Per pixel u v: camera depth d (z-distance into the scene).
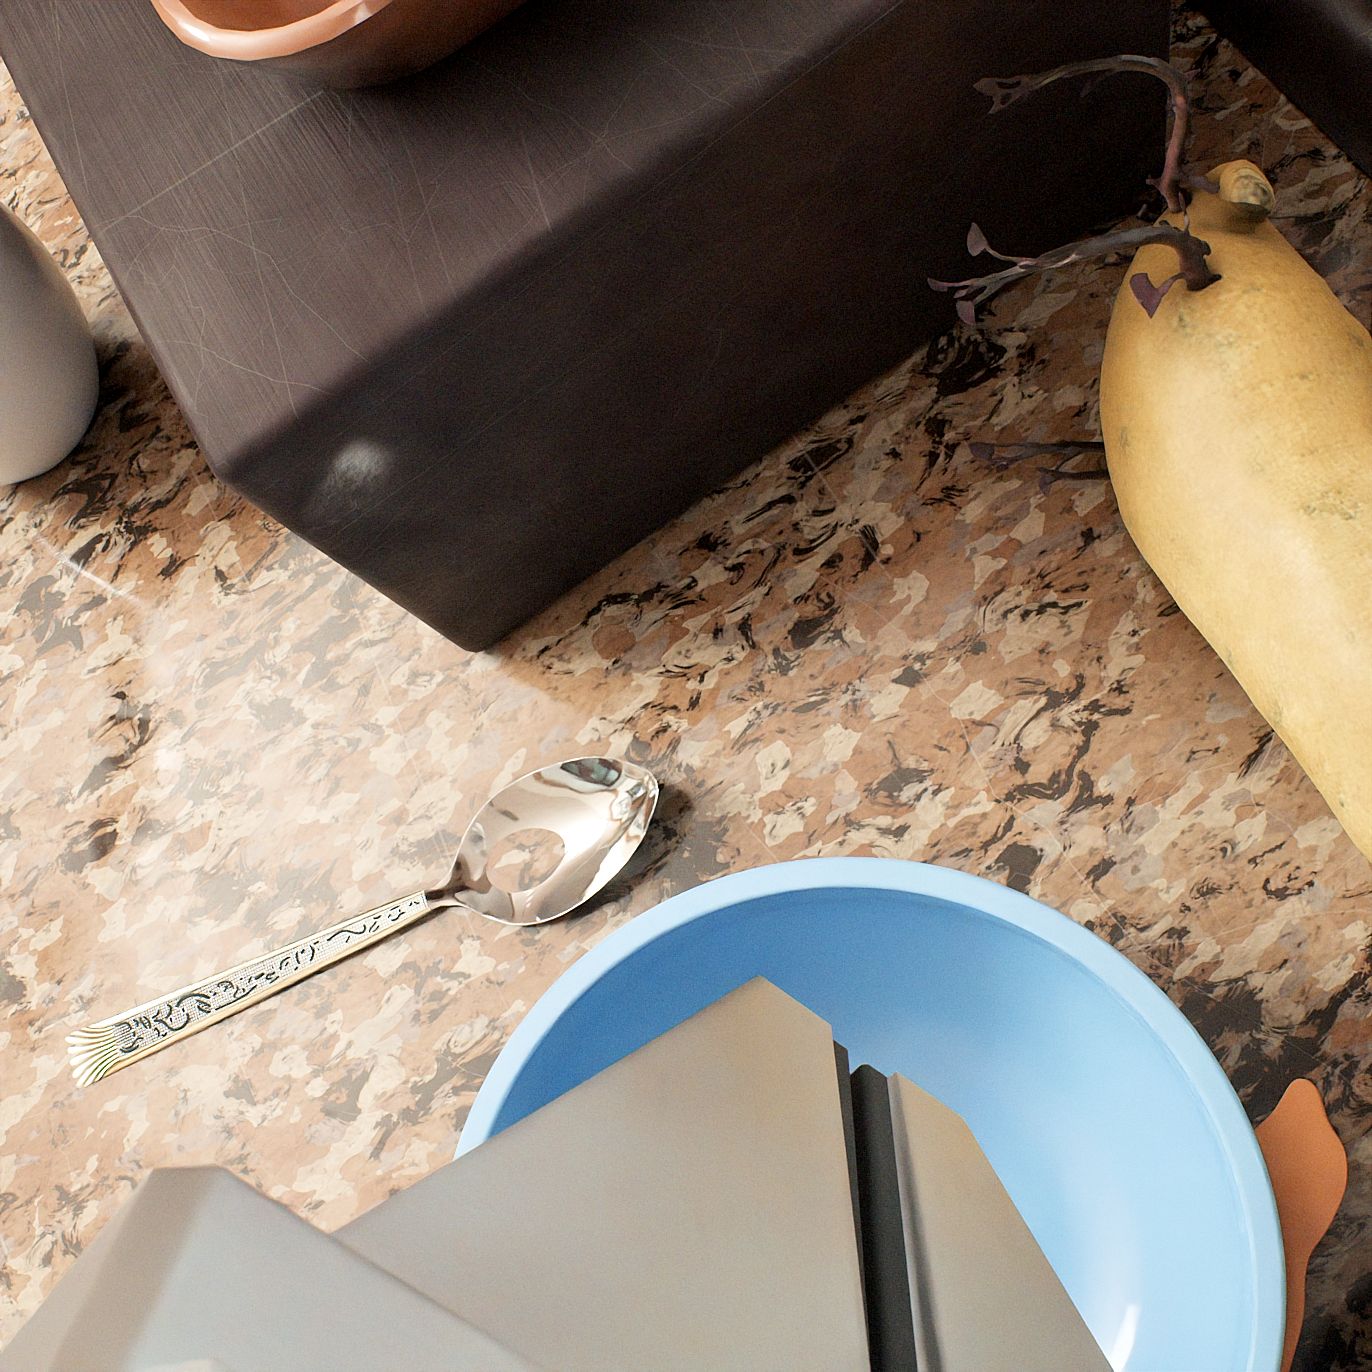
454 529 0.258
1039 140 0.253
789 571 0.293
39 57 0.247
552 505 0.269
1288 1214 0.238
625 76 0.212
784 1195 0.067
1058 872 0.265
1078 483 0.282
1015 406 0.289
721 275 0.238
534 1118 0.059
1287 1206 0.238
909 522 0.289
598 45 0.215
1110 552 0.277
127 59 0.240
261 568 0.325
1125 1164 0.235
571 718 0.297
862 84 0.215
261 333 0.217
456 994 0.289
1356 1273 0.235
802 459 0.298
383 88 0.223
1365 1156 0.239
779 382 0.276
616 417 0.256
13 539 0.346
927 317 0.286
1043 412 0.287
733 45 0.208
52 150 0.241
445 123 0.218
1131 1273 0.231
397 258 0.214
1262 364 0.225
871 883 0.217
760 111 0.209
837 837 0.277
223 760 0.316
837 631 0.287
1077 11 0.227
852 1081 0.085
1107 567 0.276
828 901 0.235
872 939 0.247
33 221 0.372
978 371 0.293
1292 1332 0.231
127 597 0.333
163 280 0.225
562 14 0.218
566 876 0.288
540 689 0.300
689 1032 0.073
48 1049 0.310
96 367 0.342
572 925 0.286
